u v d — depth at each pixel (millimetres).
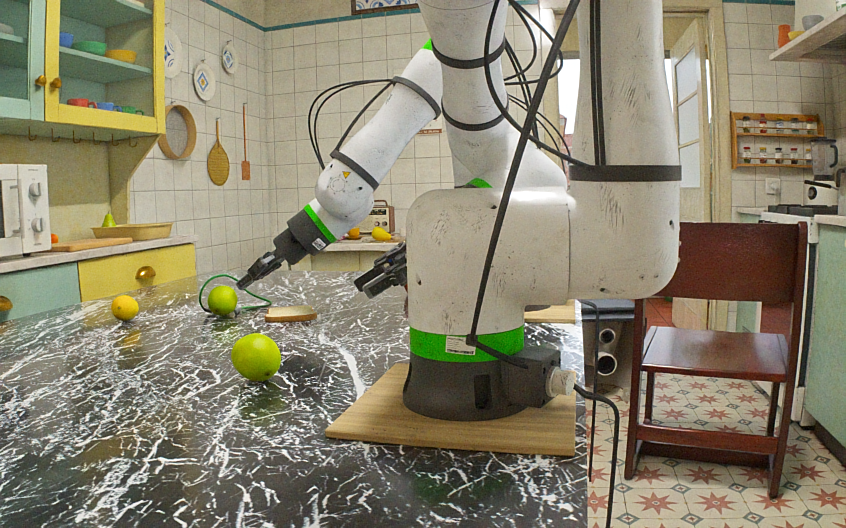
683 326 3738
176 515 451
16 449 560
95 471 523
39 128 1695
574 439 566
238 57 3247
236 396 754
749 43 2850
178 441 605
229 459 563
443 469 536
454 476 521
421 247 637
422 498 483
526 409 655
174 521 441
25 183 1437
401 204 3469
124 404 718
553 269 603
